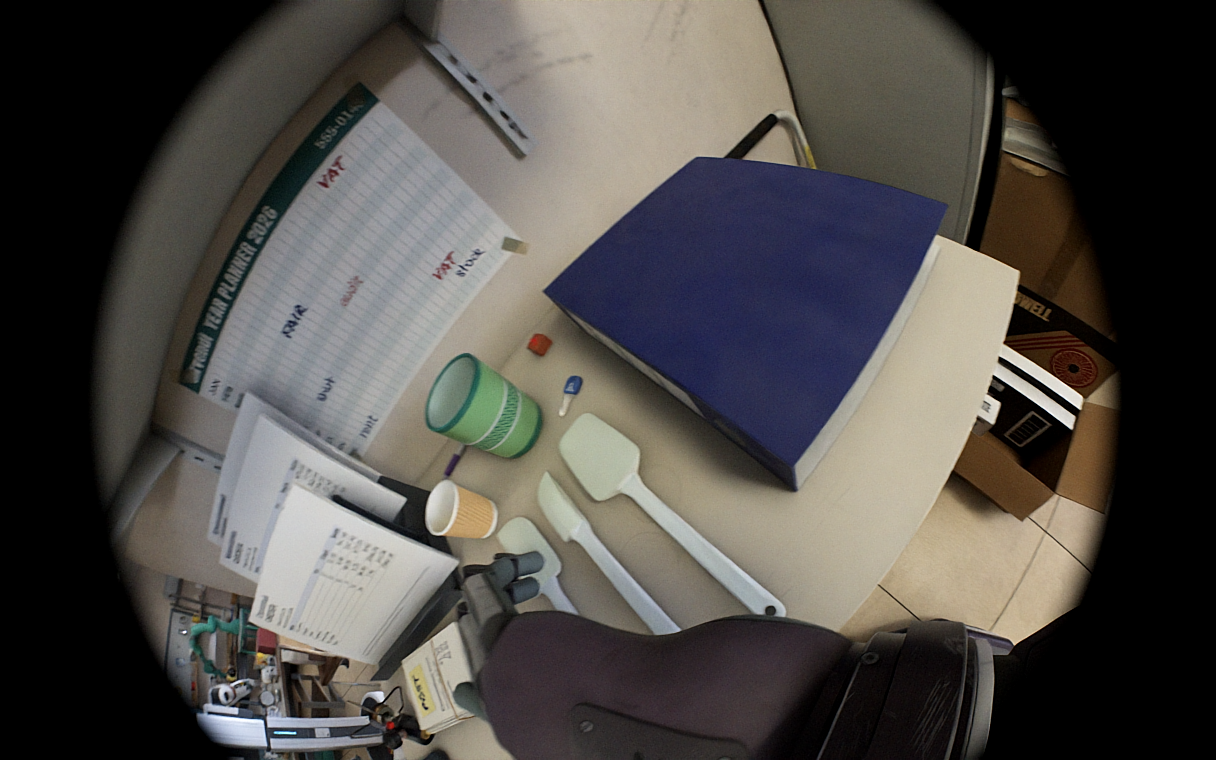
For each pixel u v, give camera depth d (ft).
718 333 0.763
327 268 0.986
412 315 1.293
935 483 0.542
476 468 1.405
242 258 0.749
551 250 1.518
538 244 1.466
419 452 1.634
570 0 0.853
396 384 1.392
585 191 1.445
